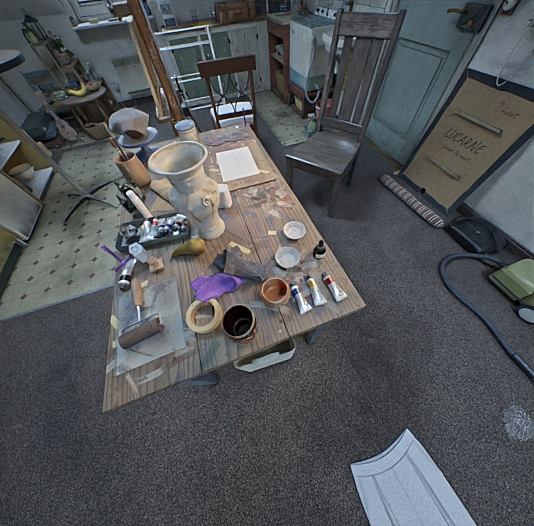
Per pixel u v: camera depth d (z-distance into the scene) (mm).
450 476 904
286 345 1240
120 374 532
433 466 912
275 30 2673
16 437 1071
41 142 2746
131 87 3240
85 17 2710
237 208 854
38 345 1330
